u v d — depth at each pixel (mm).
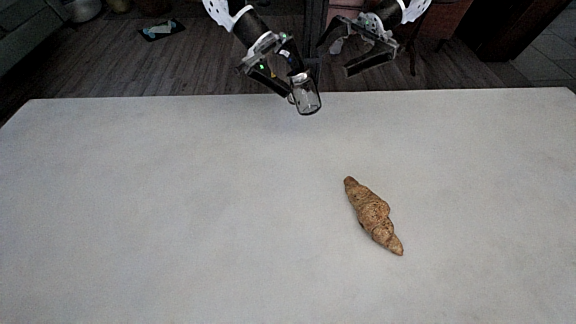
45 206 406
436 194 419
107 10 2625
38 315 312
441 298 323
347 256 356
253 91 1761
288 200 412
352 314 312
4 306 318
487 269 345
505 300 322
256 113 546
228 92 1754
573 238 372
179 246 366
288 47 397
